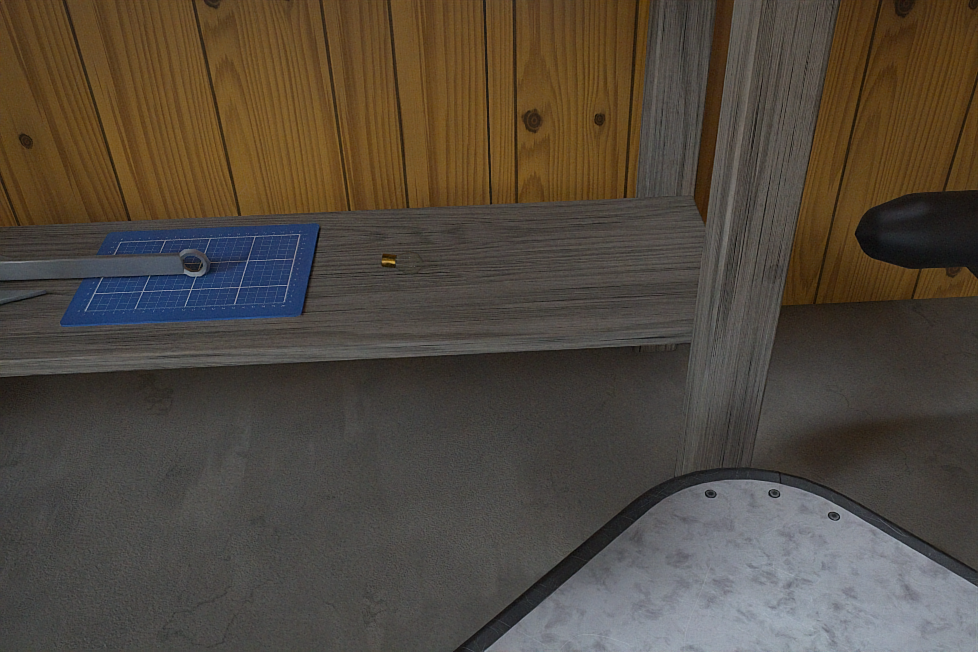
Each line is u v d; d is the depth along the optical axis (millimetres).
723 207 778
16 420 1190
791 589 647
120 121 1130
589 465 1103
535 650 614
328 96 1123
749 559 668
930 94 1158
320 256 1032
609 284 976
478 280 988
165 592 975
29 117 1122
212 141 1151
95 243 1065
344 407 1194
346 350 911
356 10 1064
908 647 609
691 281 976
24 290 979
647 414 1170
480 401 1197
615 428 1151
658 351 1267
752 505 708
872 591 644
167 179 1179
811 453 1110
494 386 1219
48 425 1181
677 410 1174
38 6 1045
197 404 1206
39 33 1063
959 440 1121
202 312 951
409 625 936
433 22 1076
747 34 690
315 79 1110
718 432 914
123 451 1141
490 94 1131
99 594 975
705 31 1003
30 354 907
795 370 1229
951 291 1342
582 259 1014
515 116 1150
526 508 1053
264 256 1030
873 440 1124
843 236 1277
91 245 1062
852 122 1176
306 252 1035
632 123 1163
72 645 927
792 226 776
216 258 1030
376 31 1079
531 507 1054
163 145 1151
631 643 616
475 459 1116
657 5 998
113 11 1052
